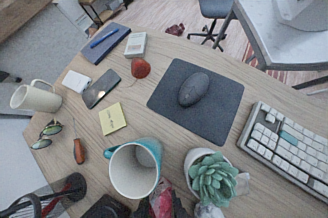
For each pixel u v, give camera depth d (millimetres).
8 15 210
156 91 234
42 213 127
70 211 192
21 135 288
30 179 210
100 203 157
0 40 216
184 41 265
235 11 285
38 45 282
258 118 170
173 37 275
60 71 394
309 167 126
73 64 319
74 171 216
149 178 141
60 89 297
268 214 140
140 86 247
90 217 126
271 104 188
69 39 358
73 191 178
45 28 274
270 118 158
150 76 251
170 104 220
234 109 196
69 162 224
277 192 146
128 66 271
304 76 834
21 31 239
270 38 205
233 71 221
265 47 201
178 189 177
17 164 218
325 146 134
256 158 162
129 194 106
